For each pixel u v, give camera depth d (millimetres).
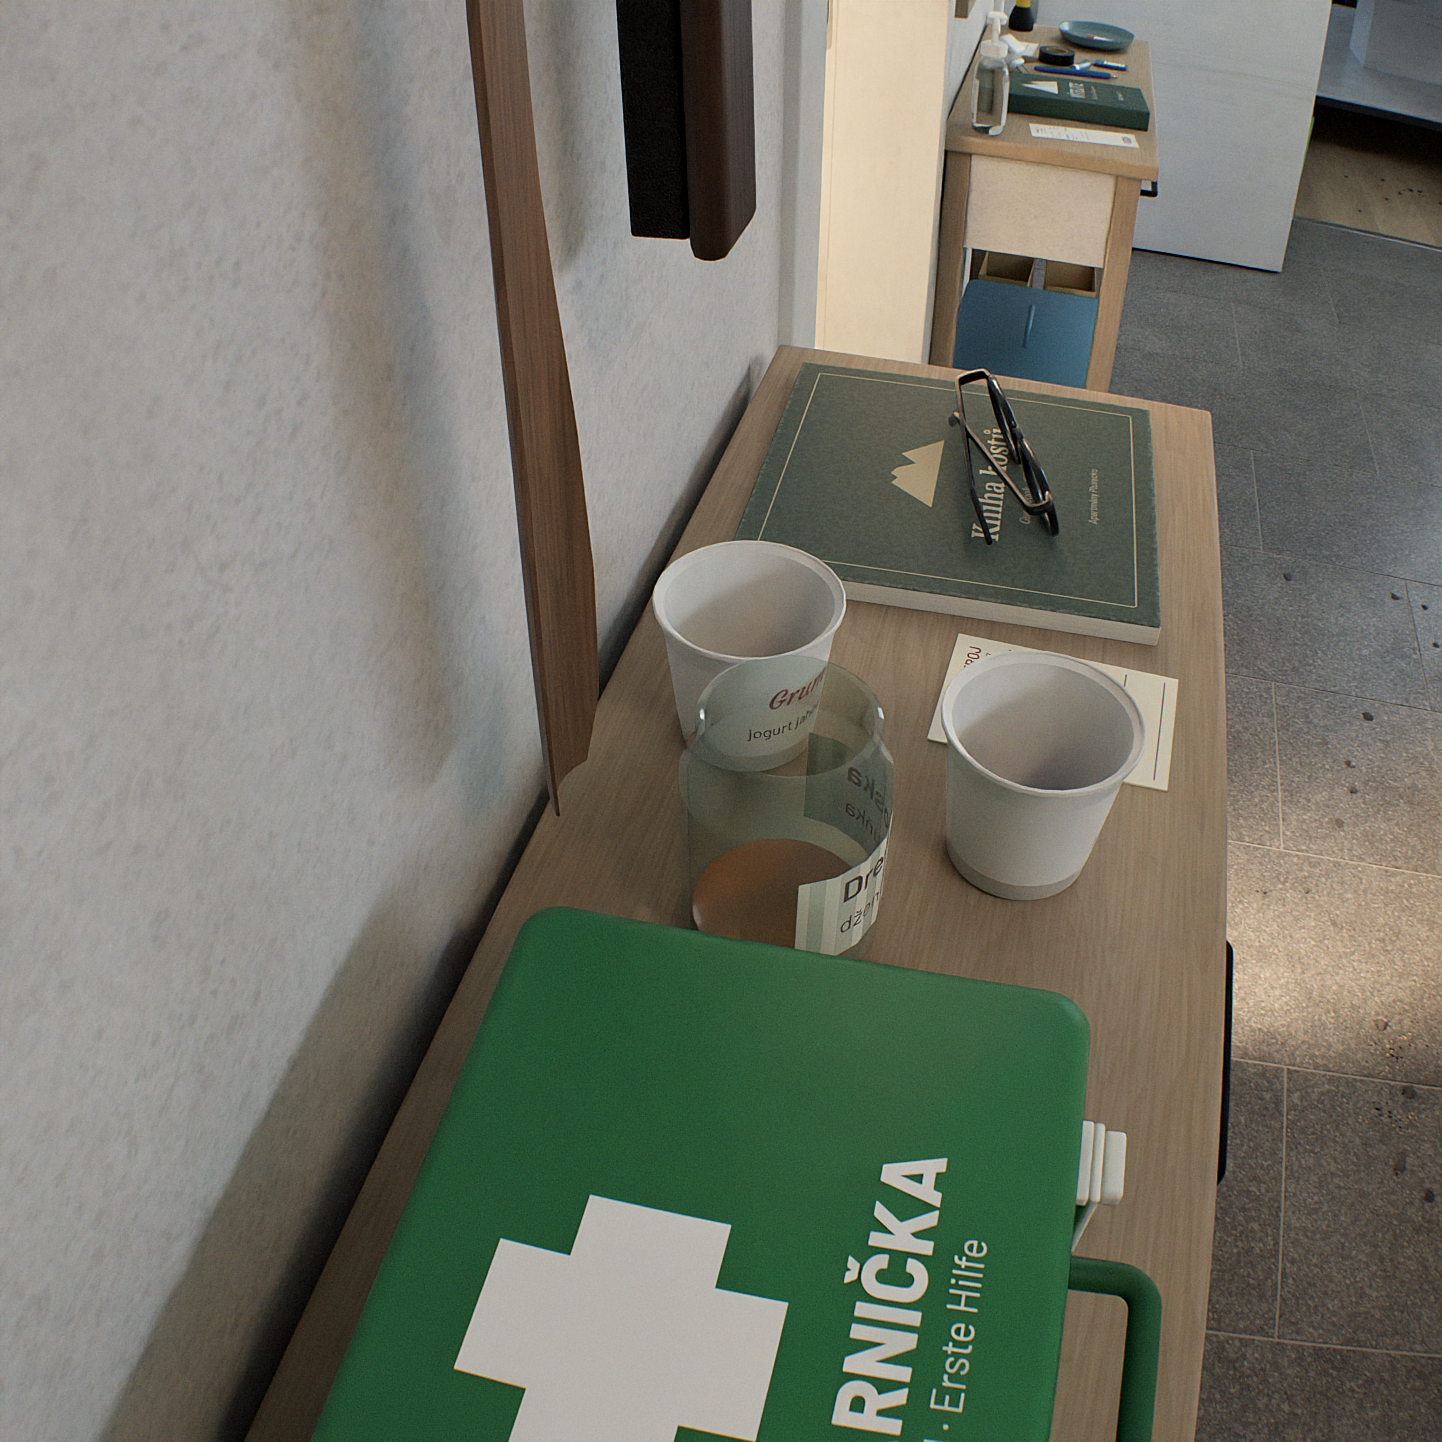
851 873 436
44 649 248
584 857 524
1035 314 2181
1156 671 609
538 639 367
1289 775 1928
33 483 236
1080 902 507
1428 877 1767
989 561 652
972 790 477
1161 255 3381
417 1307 300
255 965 355
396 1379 285
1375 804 1879
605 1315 300
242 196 284
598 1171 331
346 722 389
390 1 325
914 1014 369
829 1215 322
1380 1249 1343
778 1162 334
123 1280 300
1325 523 2437
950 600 633
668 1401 284
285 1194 389
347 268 339
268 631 336
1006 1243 315
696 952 385
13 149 208
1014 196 1757
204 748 315
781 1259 313
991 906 506
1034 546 662
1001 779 457
